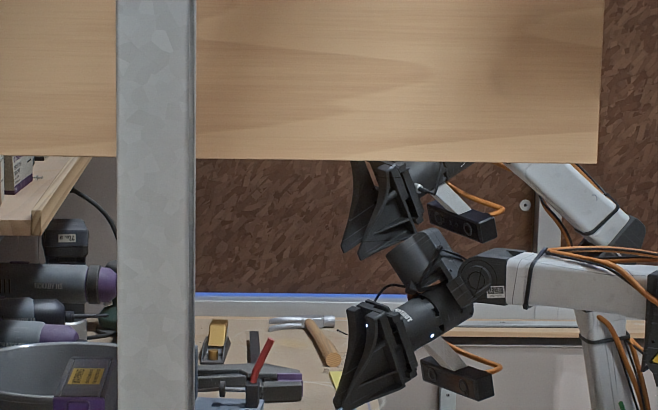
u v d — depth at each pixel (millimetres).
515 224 3979
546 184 2415
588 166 3961
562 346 3894
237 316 3936
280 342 3513
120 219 820
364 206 2376
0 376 2397
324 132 1206
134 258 823
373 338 2199
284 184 3937
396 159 1212
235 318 3917
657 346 2114
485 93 1206
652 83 3931
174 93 809
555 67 1205
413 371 2227
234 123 1202
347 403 2214
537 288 2192
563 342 3924
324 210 3952
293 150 1208
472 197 2451
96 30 1186
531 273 2185
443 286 2267
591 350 2485
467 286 2216
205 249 3957
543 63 1204
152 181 817
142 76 807
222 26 1189
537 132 1213
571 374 3890
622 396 2504
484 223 2378
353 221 2371
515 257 2211
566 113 1211
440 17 1195
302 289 3985
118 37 803
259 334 3573
